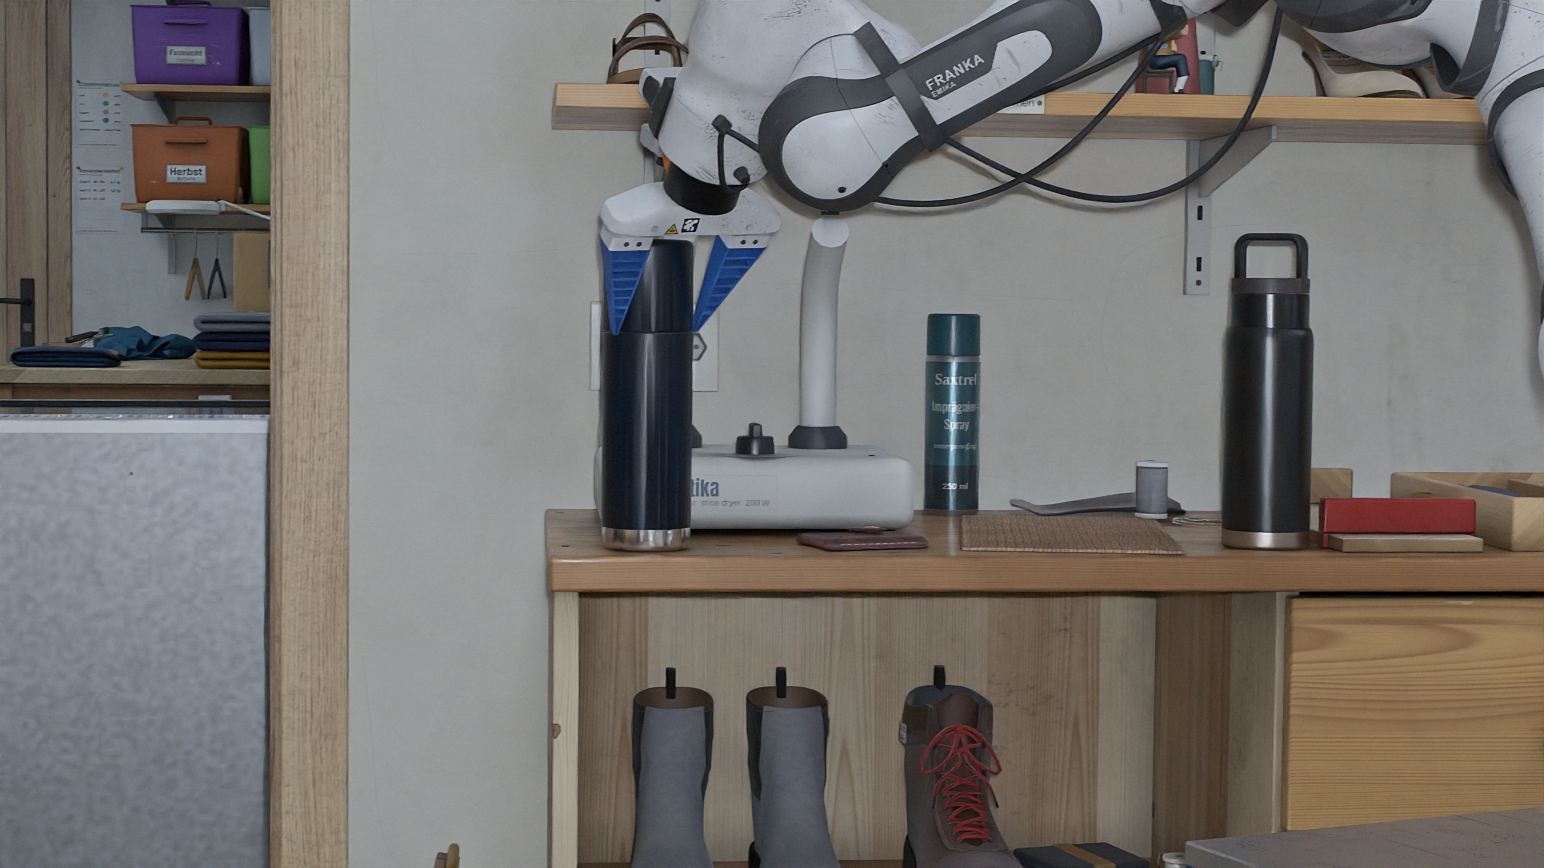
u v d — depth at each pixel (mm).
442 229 2501
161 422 3638
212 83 7562
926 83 1813
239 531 3705
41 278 7939
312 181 2475
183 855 3716
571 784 2101
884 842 2546
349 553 2509
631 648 2512
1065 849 2463
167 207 7017
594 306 2509
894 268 2545
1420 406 2602
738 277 2096
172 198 7566
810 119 1834
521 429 2519
